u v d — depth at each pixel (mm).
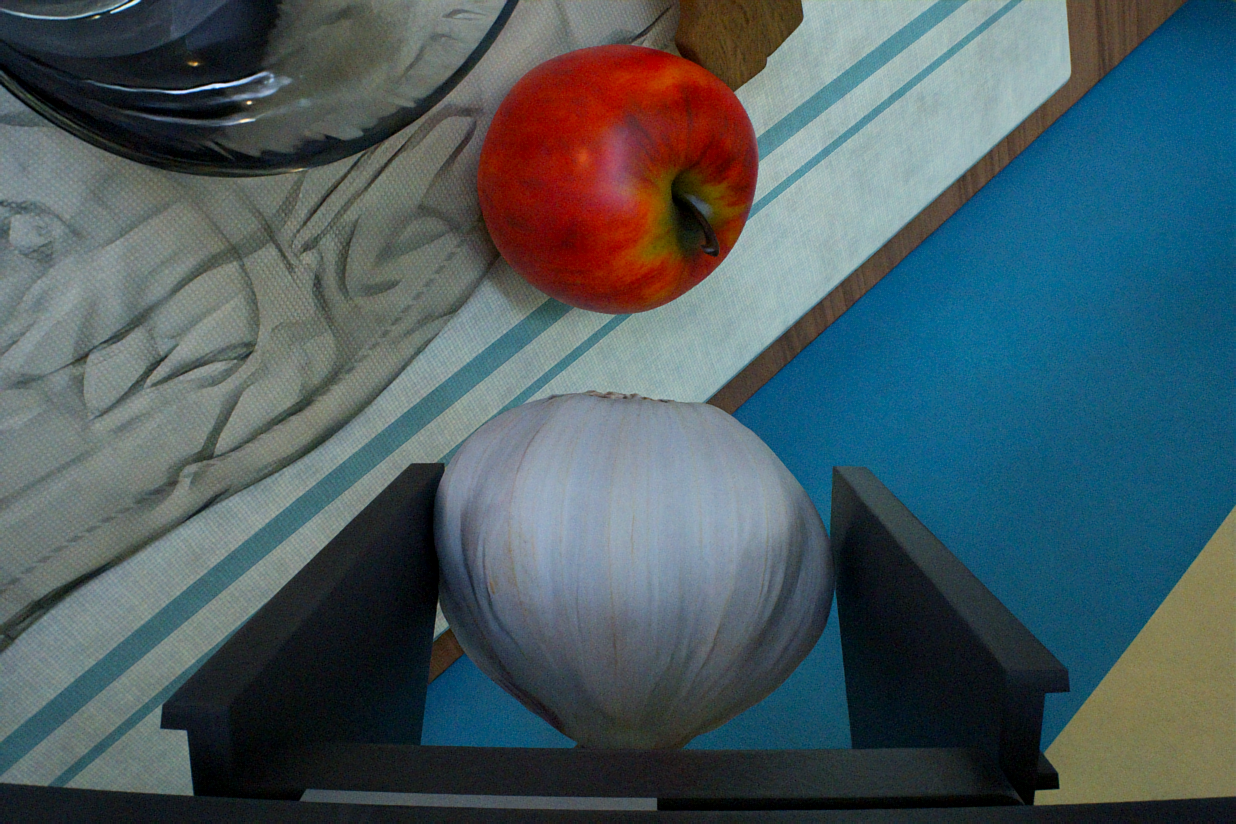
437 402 305
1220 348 369
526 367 321
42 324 227
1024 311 412
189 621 279
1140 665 298
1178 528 324
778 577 125
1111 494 341
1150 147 459
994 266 435
